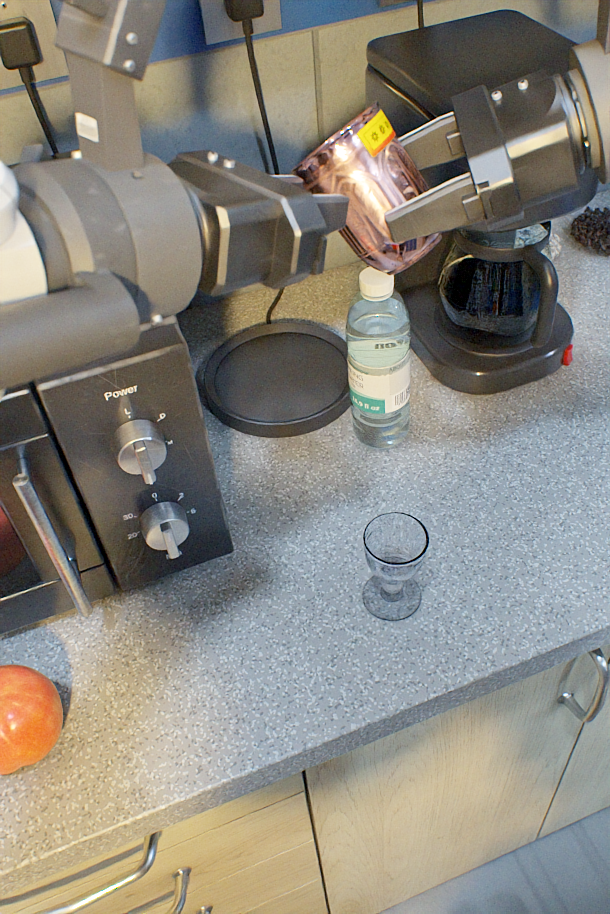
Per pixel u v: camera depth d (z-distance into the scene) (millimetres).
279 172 961
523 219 759
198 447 653
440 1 913
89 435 603
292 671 691
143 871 694
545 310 815
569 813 1257
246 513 816
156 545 682
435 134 571
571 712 883
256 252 447
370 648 701
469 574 746
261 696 678
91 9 342
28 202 370
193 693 684
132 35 350
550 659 704
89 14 351
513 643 694
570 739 1007
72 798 630
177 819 643
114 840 627
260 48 875
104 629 734
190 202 408
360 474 841
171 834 757
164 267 402
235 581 760
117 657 713
